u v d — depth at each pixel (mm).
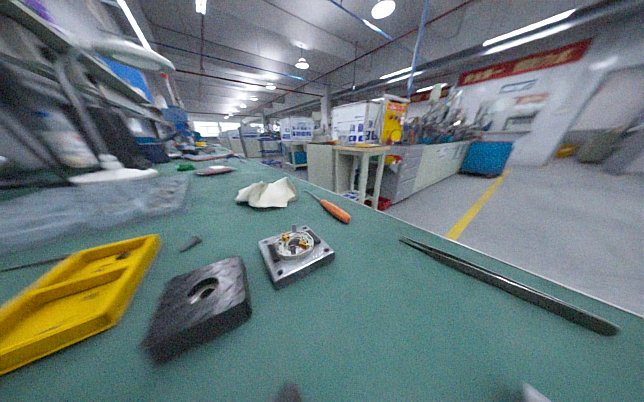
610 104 5282
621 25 3350
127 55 375
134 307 112
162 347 80
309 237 161
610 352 90
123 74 1371
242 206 272
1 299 122
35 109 650
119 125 530
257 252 163
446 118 2731
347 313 107
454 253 160
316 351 88
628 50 3354
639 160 3532
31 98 653
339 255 158
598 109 5433
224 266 123
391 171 1917
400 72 5426
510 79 4467
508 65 4425
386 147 1515
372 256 157
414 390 75
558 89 3977
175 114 1374
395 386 76
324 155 1873
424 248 167
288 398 61
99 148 416
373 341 92
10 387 80
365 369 81
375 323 101
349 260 152
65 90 365
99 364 85
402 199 2225
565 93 3925
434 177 2762
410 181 2109
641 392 77
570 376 80
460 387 76
